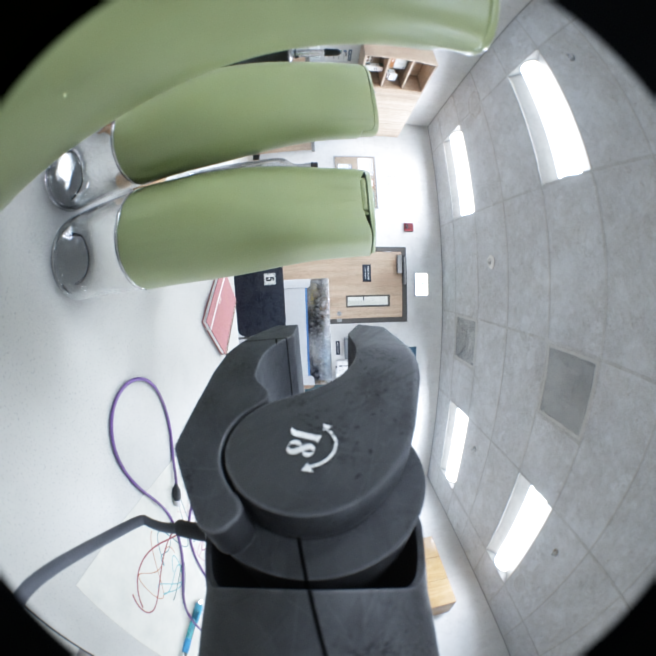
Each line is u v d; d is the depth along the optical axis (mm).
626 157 599
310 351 1999
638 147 451
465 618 1672
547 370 1793
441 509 3706
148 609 162
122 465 226
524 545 1712
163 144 123
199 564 326
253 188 145
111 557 156
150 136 116
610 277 1060
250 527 55
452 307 3678
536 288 1891
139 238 142
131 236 141
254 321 1261
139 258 149
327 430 74
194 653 178
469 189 2864
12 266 99
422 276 3904
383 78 2030
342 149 3562
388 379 94
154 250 147
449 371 3856
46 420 135
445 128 2913
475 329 3054
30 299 125
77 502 145
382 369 100
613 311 1066
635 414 832
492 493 2431
